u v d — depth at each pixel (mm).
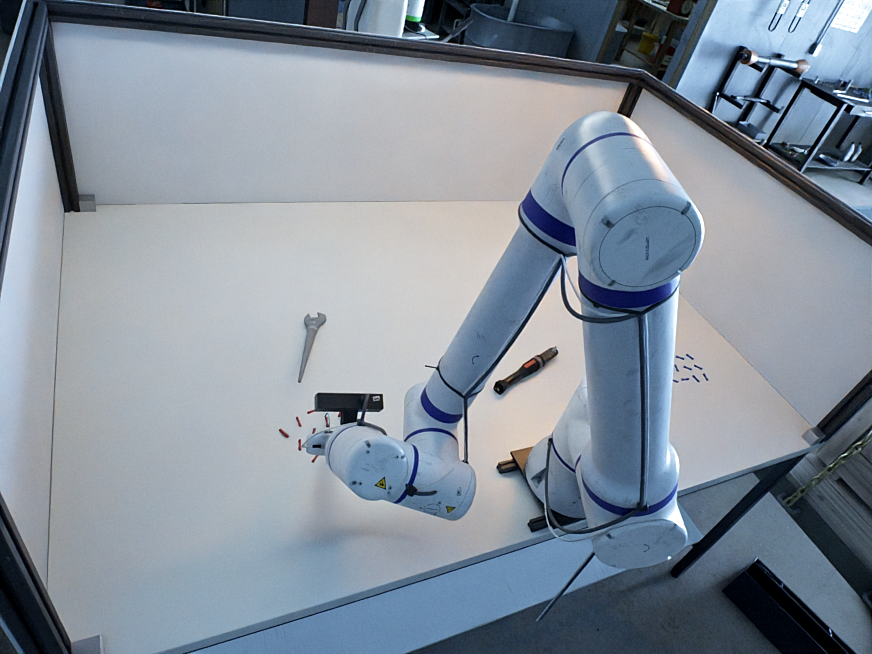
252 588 1002
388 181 2042
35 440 971
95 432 1150
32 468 926
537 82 2008
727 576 2259
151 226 1676
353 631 1575
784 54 5646
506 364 1594
